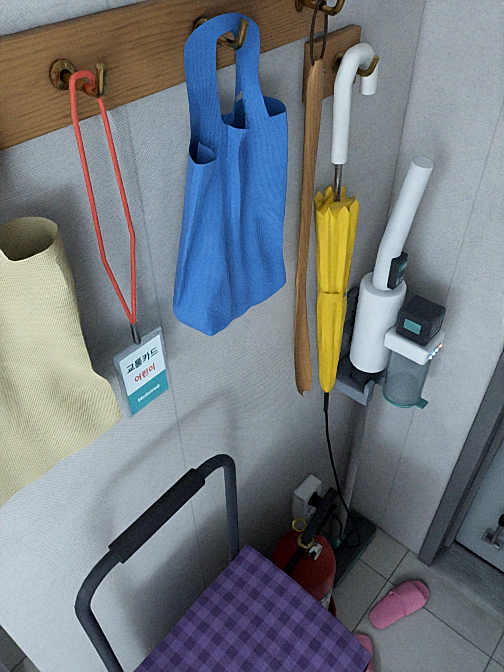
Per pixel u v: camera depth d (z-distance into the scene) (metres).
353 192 0.904
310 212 0.742
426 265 1.054
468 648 1.424
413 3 0.787
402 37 0.806
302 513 1.381
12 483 0.519
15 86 0.400
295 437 1.204
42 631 0.779
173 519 0.934
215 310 0.639
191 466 0.899
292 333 0.964
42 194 0.474
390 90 0.848
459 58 0.820
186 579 1.093
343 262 0.833
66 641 0.843
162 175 0.569
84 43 0.425
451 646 1.428
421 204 0.992
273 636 0.857
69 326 0.459
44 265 0.416
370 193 0.953
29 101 0.413
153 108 0.522
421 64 0.862
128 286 0.603
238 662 0.827
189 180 0.510
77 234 0.520
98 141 0.493
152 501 0.853
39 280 0.426
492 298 0.996
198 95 0.493
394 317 0.977
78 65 0.430
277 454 1.168
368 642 1.424
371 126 0.852
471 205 0.929
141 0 0.463
